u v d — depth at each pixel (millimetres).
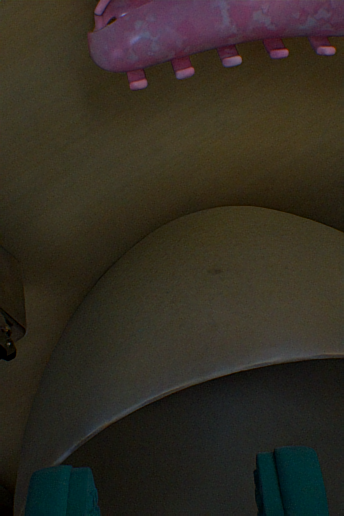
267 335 350
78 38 400
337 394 503
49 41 399
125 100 421
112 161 440
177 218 457
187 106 427
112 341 375
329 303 363
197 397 513
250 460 509
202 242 402
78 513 205
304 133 444
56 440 366
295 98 432
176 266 392
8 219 452
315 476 209
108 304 396
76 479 215
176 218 464
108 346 375
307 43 415
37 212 452
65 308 490
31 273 473
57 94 415
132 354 364
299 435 508
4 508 552
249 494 504
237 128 437
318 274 376
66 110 420
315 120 440
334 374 503
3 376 514
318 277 375
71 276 478
